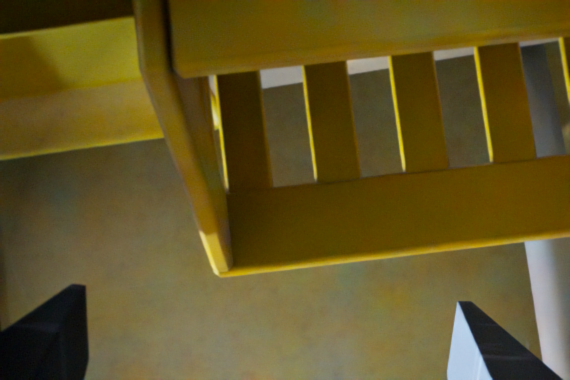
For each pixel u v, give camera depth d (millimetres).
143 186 535
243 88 364
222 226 324
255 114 363
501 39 237
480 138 527
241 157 361
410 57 368
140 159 538
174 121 253
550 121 477
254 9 234
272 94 538
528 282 515
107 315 527
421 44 235
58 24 364
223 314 523
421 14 235
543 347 463
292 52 233
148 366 522
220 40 233
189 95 267
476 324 158
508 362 151
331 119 363
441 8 235
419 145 363
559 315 460
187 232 530
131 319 526
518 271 516
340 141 362
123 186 536
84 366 163
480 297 515
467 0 236
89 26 365
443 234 357
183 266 528
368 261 522
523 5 236
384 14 235
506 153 363
